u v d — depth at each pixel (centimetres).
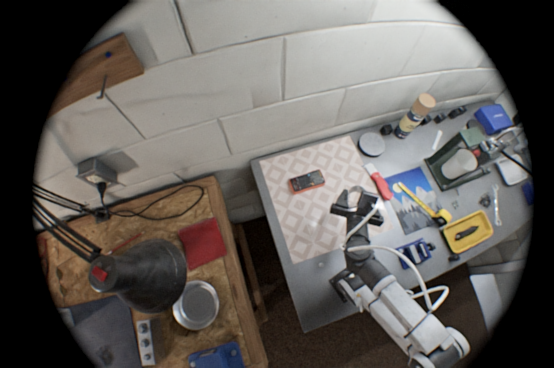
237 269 73.7
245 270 158.7
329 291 71.6
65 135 45.6
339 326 147.2
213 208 80.3
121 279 27.8
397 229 78.5
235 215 148.3
